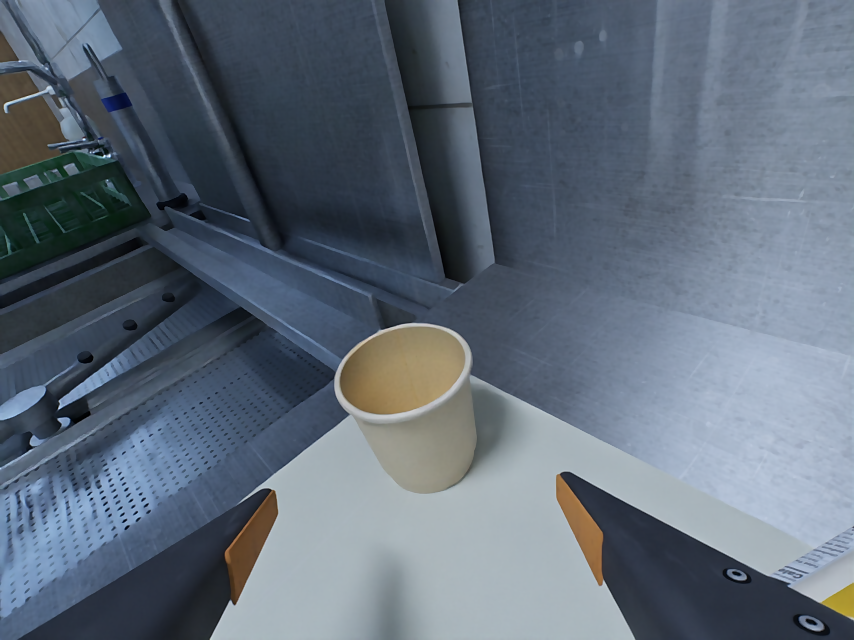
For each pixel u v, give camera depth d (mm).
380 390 229
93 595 92
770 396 216
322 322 366
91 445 461
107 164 725
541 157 292
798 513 172
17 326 660
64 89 1009
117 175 738
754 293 241
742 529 170
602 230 288
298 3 315
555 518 190
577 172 279
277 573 198
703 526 174
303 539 209
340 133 363
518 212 331
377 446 195
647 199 256
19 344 667
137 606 87
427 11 324
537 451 219
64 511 394
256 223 550
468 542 190
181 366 522
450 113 359
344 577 190
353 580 188
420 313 399
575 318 297
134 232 751
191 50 450
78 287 695
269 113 432
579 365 261
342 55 311
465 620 166
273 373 492
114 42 882
